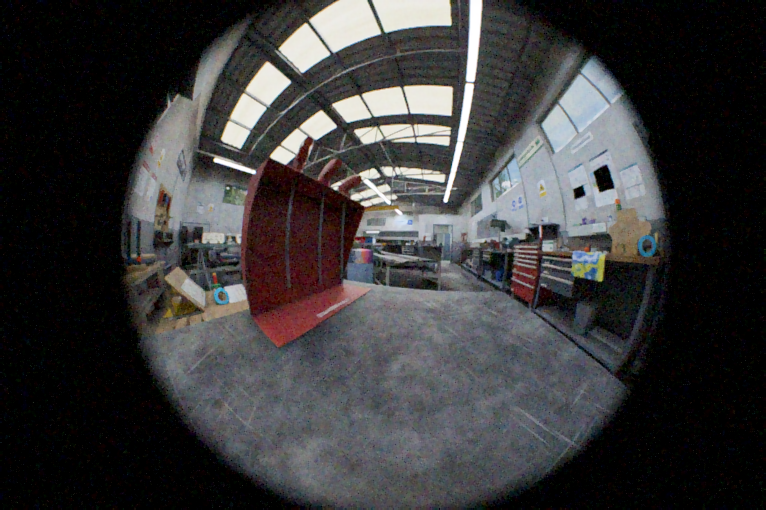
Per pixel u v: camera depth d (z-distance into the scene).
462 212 7.648
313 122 2.278
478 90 0.994
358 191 7.875
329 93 1.467
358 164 5.175
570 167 0.486
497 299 0.190
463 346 0.094
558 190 0.830
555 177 0.819
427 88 1.335
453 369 0.069
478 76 0.681
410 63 0.784
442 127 2.442
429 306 0.192
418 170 5.294
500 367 0.056
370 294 0.238
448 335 0.116
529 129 0.933
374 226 11.375
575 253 0.430
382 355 0.089
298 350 0.073
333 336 0.106
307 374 0.052
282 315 0.113
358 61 0.687
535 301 0.956
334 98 1.665
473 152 3.033
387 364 0.079
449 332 0.121
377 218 11.380
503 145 1.983
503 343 0.082
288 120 1.740
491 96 0.978
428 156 4.030
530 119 0.777
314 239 0.205
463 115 1.446
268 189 0.109
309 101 1.525
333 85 1.246
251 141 1.613
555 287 0.673
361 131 3.155
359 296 0.219
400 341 0.110
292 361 0.058
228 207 2.215
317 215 0.207
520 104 0.773
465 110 1.309
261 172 0.067
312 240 0.201
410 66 0.853
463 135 1.998
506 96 0.786
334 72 0.817
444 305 0.193
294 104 1.004
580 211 0.510
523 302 1.467
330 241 0.247
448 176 4.928
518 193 1.936
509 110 1.058
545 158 0.887
